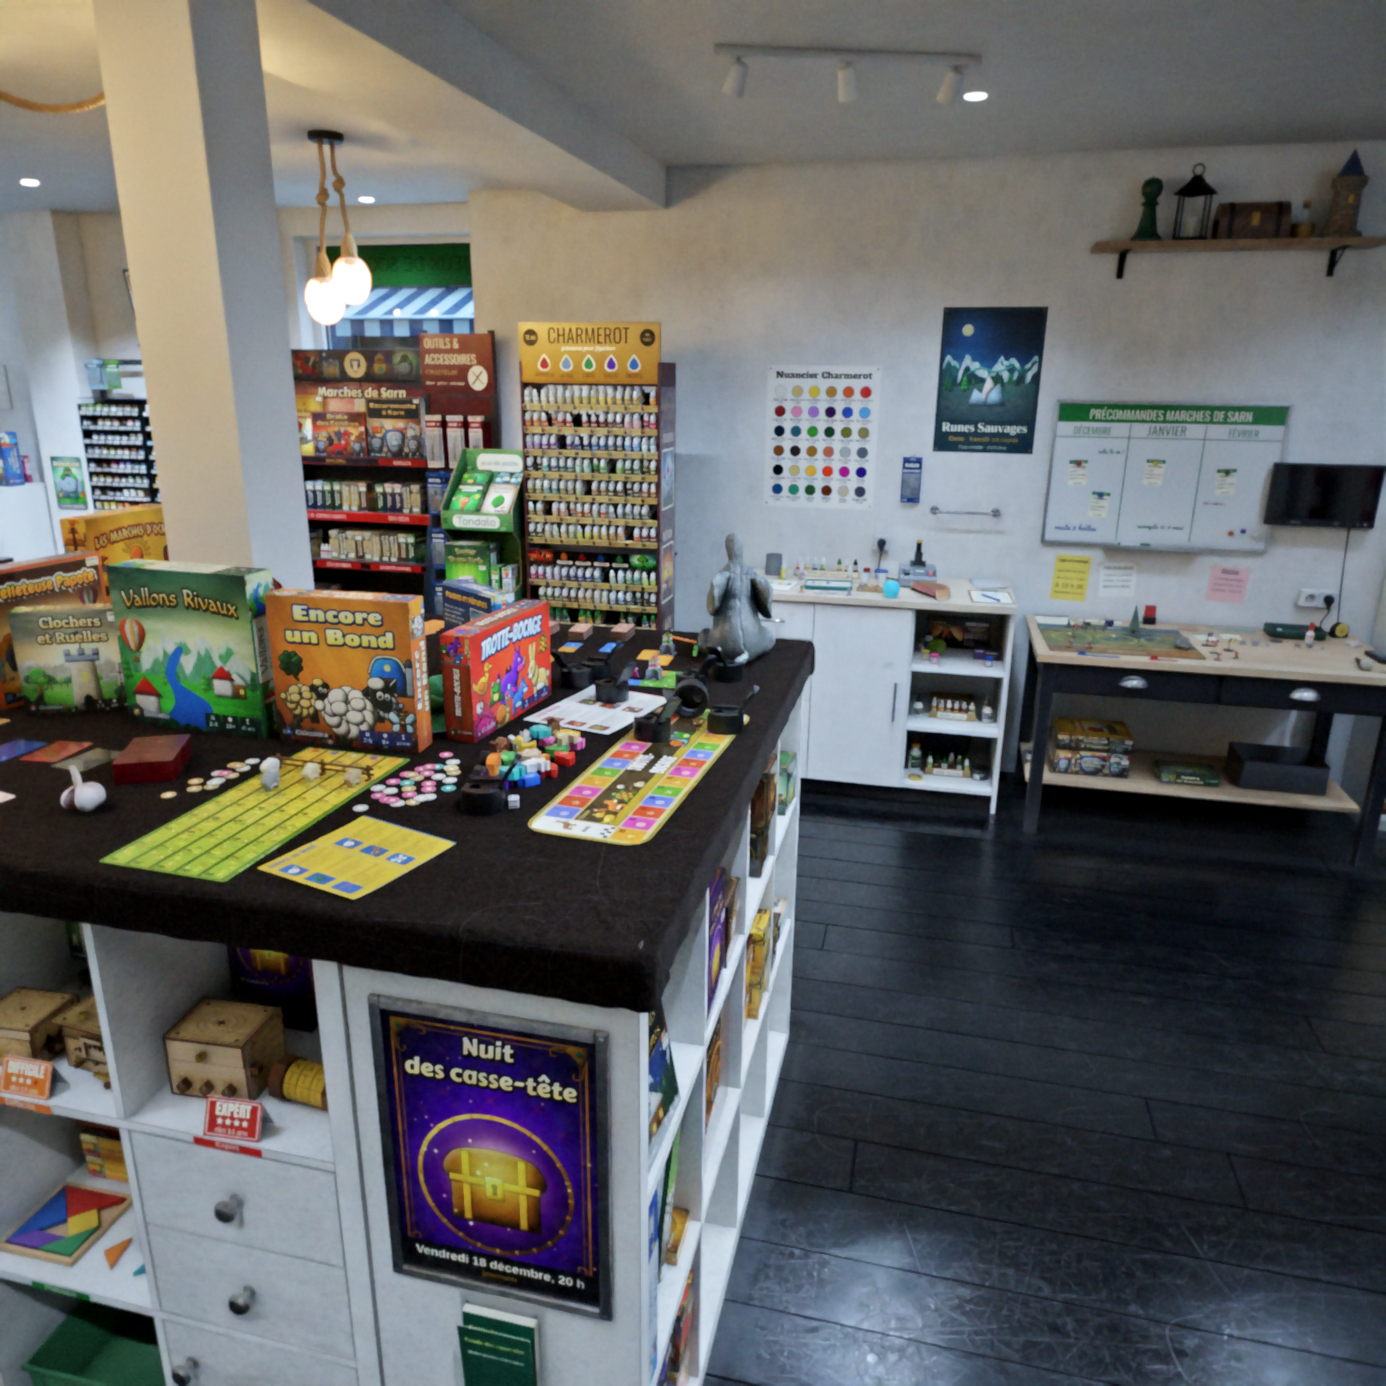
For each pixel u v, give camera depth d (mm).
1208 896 3677
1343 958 3291
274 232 2055
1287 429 4132
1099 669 3907
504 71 2841
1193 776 4191
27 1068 1519
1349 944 3373
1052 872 3845
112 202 5074
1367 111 3404
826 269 4393
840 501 4654
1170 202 4024
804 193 4329
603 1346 1374
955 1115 2576
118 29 1827
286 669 1778
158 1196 1502
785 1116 2566
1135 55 2837
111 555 2456
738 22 2603
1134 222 4072
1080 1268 2137
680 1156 1720
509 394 4885
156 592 1808
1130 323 4175
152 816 1510
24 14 2382
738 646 2299
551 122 3187
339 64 2396
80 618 1913
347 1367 1510
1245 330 4085
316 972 1305
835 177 4283
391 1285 1439
